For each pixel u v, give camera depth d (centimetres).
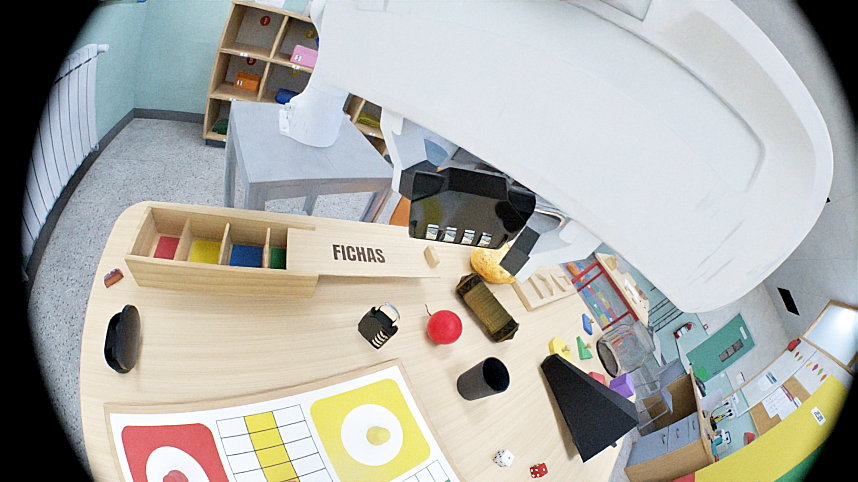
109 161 41.8
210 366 15.0
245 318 20.7
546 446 30.3
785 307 140.0
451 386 30.7
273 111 53.4
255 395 15.8
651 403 194.9
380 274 31.5
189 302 16.8
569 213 6.7
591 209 6.1
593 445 28.0
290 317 24.5
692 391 159.5
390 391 24.6
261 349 19.9
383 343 27.4
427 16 5.6
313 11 30.3
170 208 16.3
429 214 10.7
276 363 20.1
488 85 5.9
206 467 8.0
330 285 30.9
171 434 7.5
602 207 5.9
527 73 5.1
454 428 26.2
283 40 99.0
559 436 33.1
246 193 37.9
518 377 38.7
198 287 17.7
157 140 74.4
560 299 69.7
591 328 67.7
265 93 114.6
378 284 36.0
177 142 86.2
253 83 103.7
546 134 5.8
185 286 16.6
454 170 9.9
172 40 49.9
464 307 43.7
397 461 18.9
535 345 47.8
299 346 23.0
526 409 34.3
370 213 73.5
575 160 5.7
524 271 10.1
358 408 21.2
